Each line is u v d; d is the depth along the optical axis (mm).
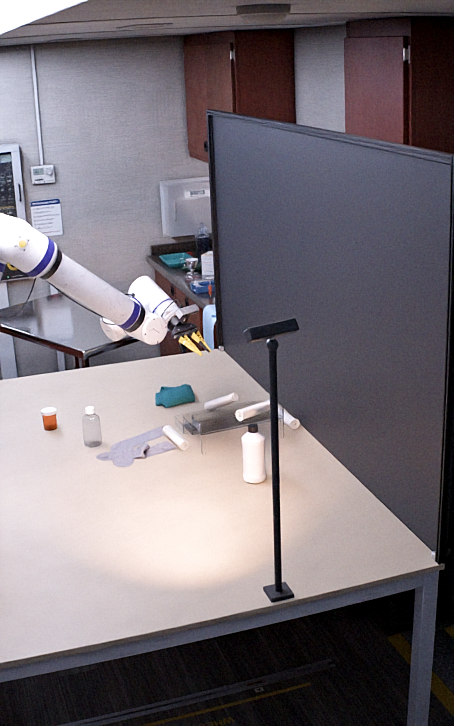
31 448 3078
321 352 2911
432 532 2347
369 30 3066
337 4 1896
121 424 3247
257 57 4419
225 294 3836
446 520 2257
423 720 2476
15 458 3006
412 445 2392
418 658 2395
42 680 3164
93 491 2764
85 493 2753
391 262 2361
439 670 3121
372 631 3374
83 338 4094
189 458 2961
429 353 2236
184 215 5365
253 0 1630
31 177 5100
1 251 2640
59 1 949
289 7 1825
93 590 2251
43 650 2020
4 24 1442
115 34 4044
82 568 2350
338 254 2675
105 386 3615
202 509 2633
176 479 2821
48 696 3080
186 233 5403
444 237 2087
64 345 4016
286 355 3227
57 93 5014
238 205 3502
